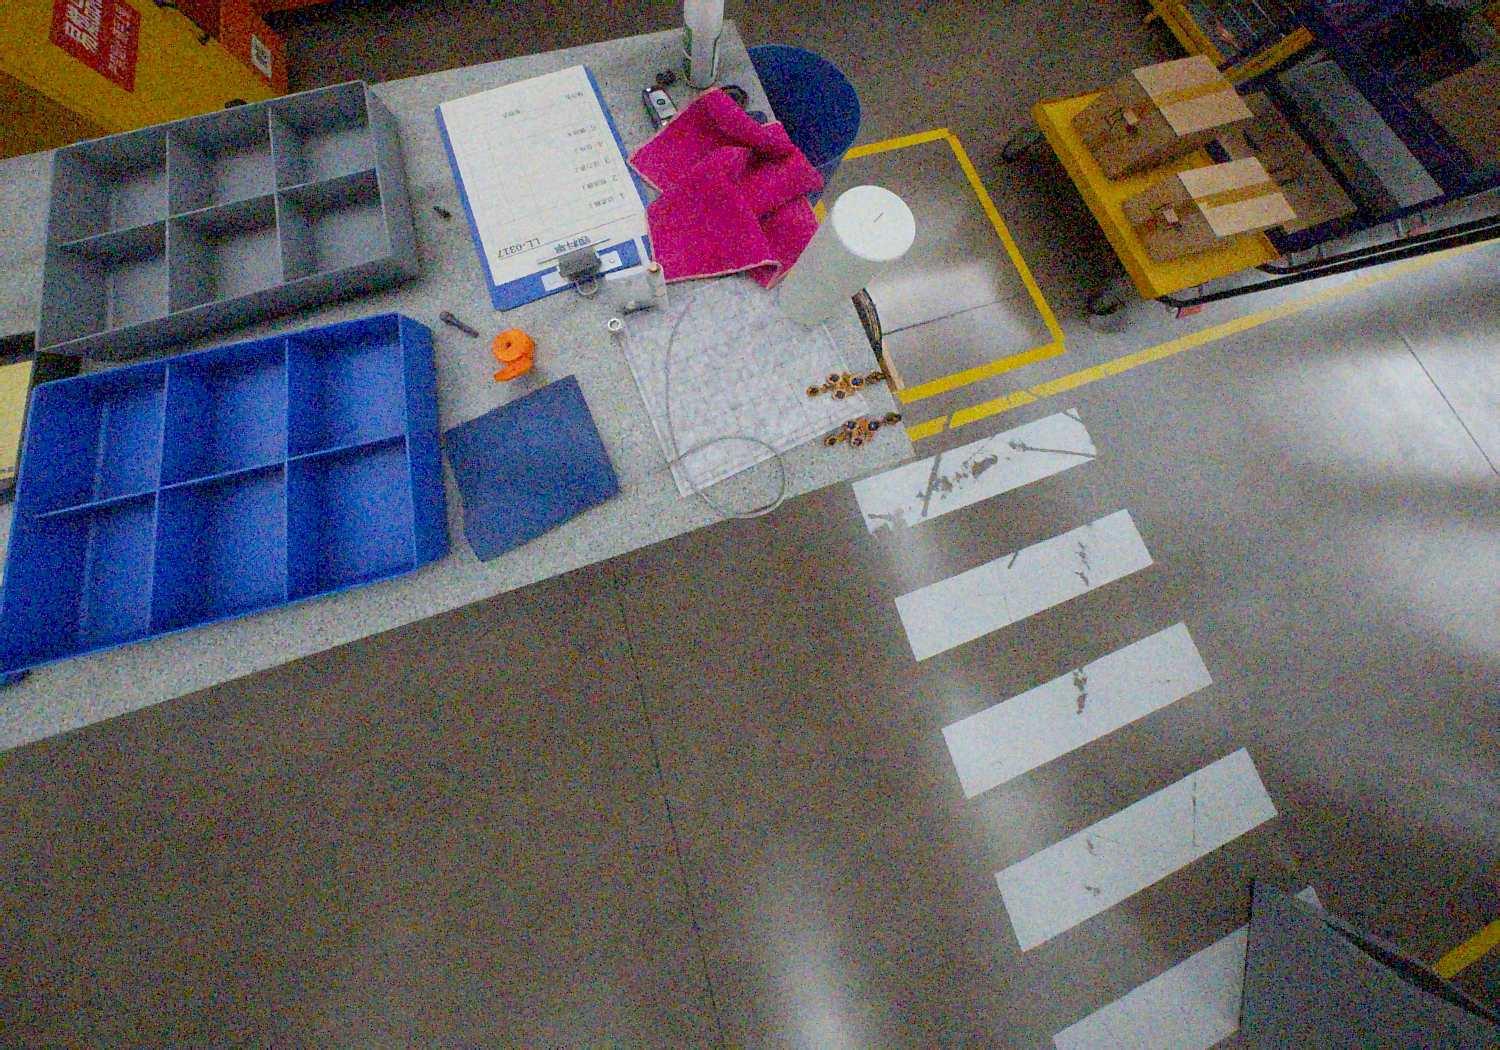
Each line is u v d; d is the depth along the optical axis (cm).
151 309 39.6
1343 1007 84.9
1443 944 101.4
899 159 159.1
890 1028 93.4
